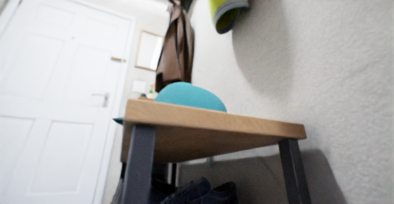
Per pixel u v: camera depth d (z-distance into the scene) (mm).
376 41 246
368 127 240
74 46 1618
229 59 630
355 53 267
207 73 801
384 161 220
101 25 1815
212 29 828
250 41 527
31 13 1559
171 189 499
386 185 215
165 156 573
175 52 987
